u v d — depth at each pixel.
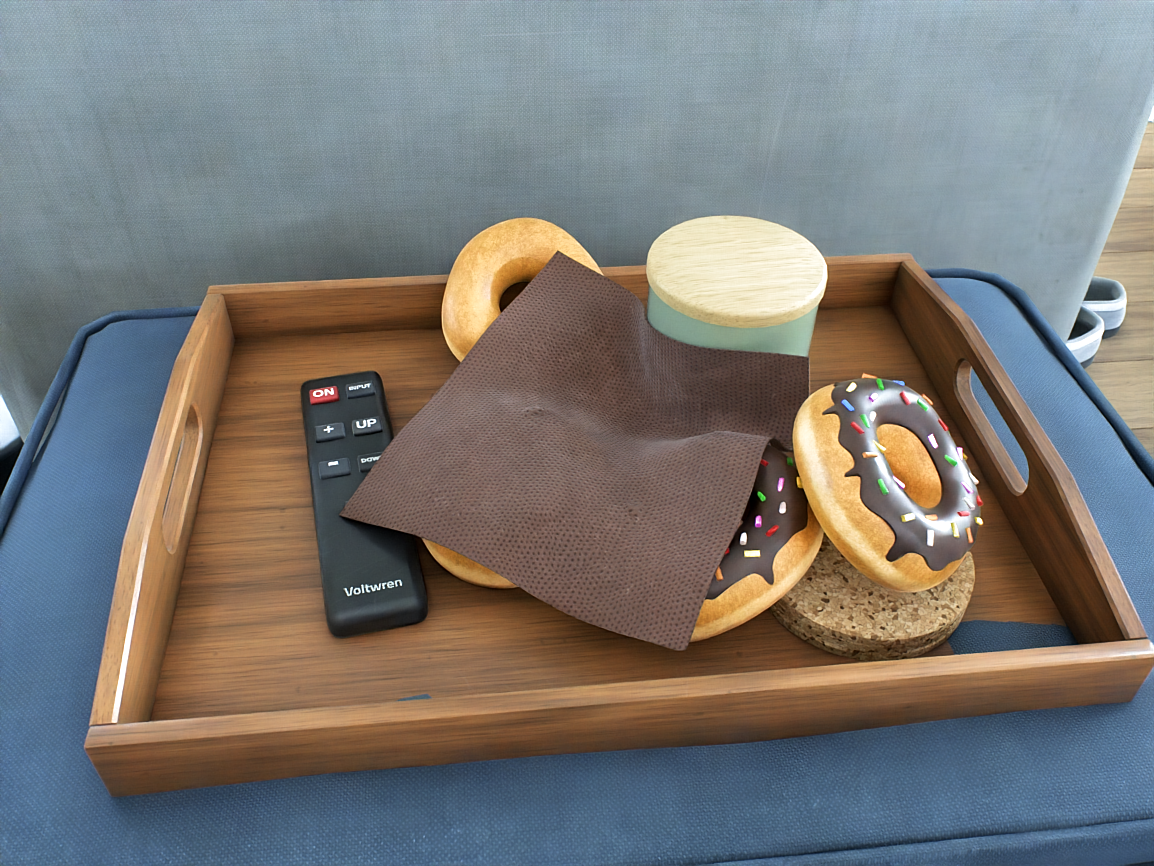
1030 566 0.499
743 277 0.498
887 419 0.462
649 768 0.421
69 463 0.553
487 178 0.703
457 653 0.457
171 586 0.471
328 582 0.465
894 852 0.401
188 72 0.639
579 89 0.669
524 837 0.399
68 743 0.426
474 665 0.452
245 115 0.659
